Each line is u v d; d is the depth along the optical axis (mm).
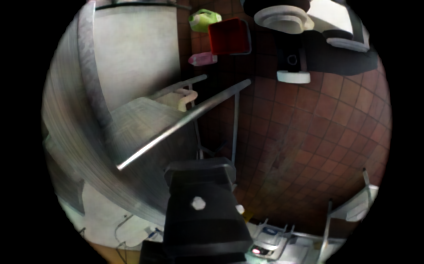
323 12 99
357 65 176
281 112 744
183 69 935
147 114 361
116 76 488
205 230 58
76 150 56
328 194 659
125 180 154
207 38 779
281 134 819
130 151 210
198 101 1201
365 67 139
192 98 746
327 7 83
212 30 573
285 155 873
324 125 553
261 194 1359
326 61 299
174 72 874
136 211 143
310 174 763
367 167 279
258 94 794
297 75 417
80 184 291
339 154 511
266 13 115
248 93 838
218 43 646
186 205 83
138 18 416
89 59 146
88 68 155
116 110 428
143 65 627
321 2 82
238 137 1112
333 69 290
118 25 334
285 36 357
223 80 909
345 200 482
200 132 1424
